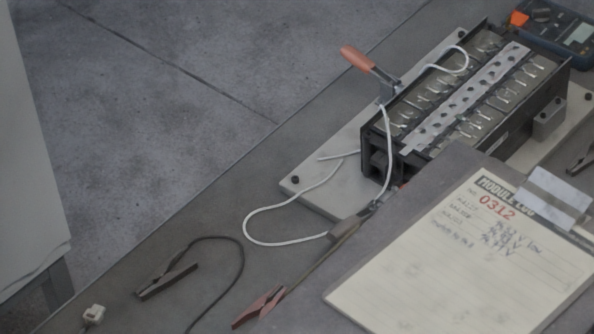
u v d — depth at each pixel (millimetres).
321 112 2433
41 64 3821
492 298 1665
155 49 3858
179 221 2273
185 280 2195
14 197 2097
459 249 1714
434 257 1706
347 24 3921
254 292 2179
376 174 2300
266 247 2237
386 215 1755
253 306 2143
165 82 3773
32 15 3951
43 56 3841
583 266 1696
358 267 1697
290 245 2240
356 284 1680
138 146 3620
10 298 2246
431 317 1647
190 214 2283
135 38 3887
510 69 2332
